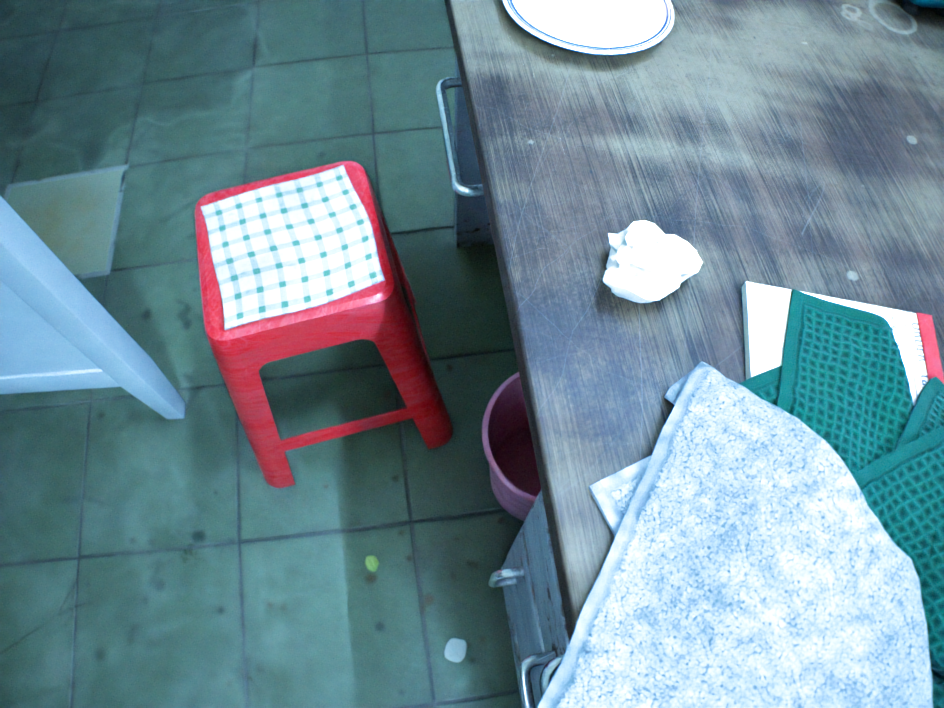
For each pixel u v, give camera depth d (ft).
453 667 3.210
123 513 3.465
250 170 4.580
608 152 1.473
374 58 5.161
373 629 3.277
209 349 3.938
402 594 3.365
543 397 1.198
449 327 4.072
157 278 4.151
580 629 1.004
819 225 1.414
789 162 1.497
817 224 1.415
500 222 1.369
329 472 3.637
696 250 1.237
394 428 3.770
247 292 2.464
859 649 0.894
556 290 1.300
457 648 3.243
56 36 5.277
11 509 3.429
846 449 1.116
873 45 1.749
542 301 1.288
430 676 3.193
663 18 1.648
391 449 3.714
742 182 1.456
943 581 0.960
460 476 3.662
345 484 3.612
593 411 1.190
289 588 3.346
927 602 0.959
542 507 1.730
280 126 4.783
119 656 3.127
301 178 2.722
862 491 1.070
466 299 4.165
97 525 3.424
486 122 1.498
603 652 0.986
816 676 0.885
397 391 3.881
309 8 5.460
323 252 2.559
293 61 5.124
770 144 1.520
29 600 3.219
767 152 1.506
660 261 1.201
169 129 4.752
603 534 1.092
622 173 1.446
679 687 0.930
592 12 1.683
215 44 5.219
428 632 3.283
